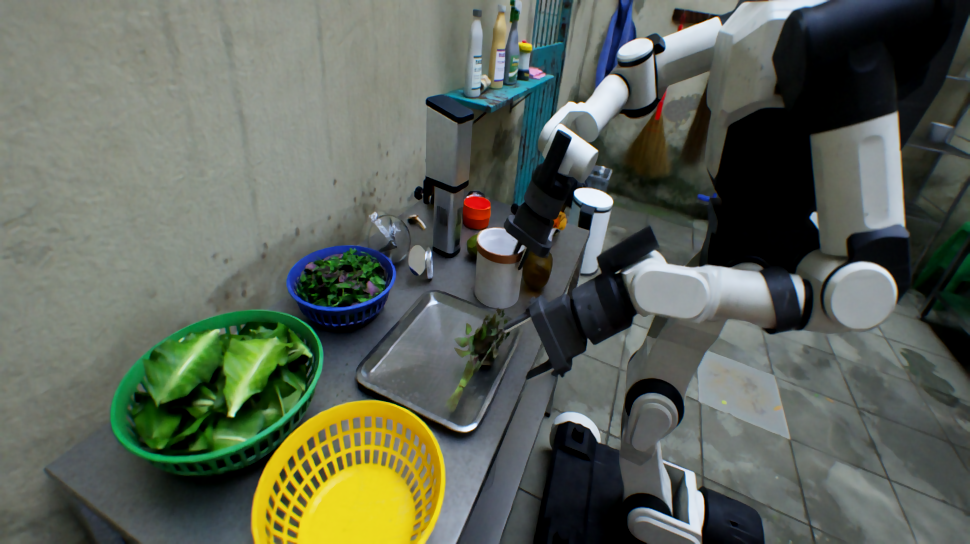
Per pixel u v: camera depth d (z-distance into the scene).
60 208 0.569
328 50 0.944
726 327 2.522
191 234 0.749
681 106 3.554
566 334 0.693
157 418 0.595
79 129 0.568
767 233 0.797
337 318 0.851
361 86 1.075
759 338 2.476
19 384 0.573
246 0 0.741
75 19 0.538
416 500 0.621
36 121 0.527
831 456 1.851
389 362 0.850
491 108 1.425
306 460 0.664
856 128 0.513
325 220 1.069
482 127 1.897
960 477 1.847
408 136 1.339
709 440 1.831
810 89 0.535
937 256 3.106
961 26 0.581
